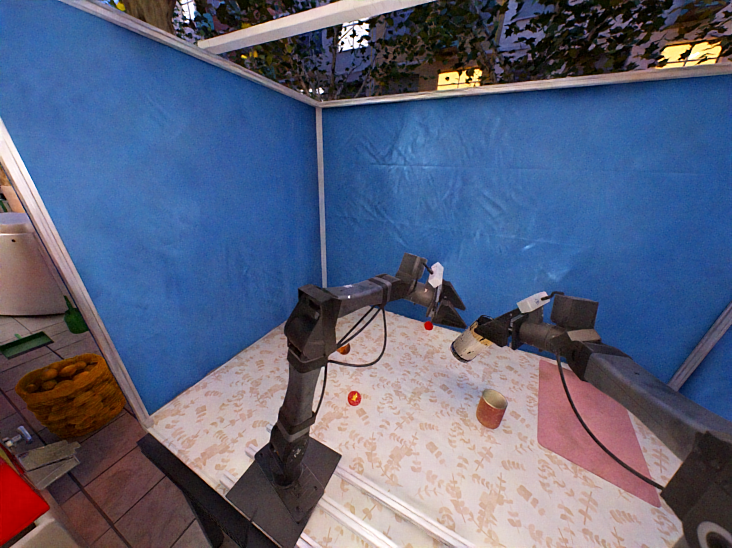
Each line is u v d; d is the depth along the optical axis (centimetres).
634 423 74.0
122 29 49.8
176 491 117.2
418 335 110.5
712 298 72.9
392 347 102.0
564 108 72.4
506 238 91.5
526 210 85.6
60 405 126.8
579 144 73.9
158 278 64.8
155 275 64.1
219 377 83.7
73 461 57.7
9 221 214.8
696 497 22.5
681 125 64.0
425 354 98.9
